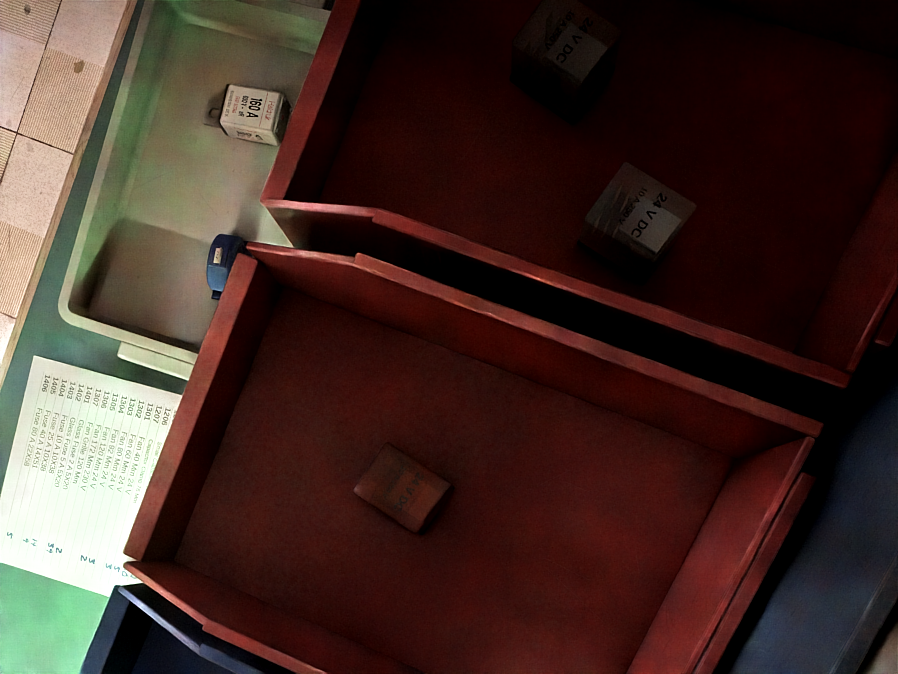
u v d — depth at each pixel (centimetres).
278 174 36.7
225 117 95.0
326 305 40.8
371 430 41.0
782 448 31.2
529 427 39.4
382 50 39.2
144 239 101.9
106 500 105.4
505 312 30.6
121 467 104.6
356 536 41.6
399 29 38.9
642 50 36.9
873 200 35.0
